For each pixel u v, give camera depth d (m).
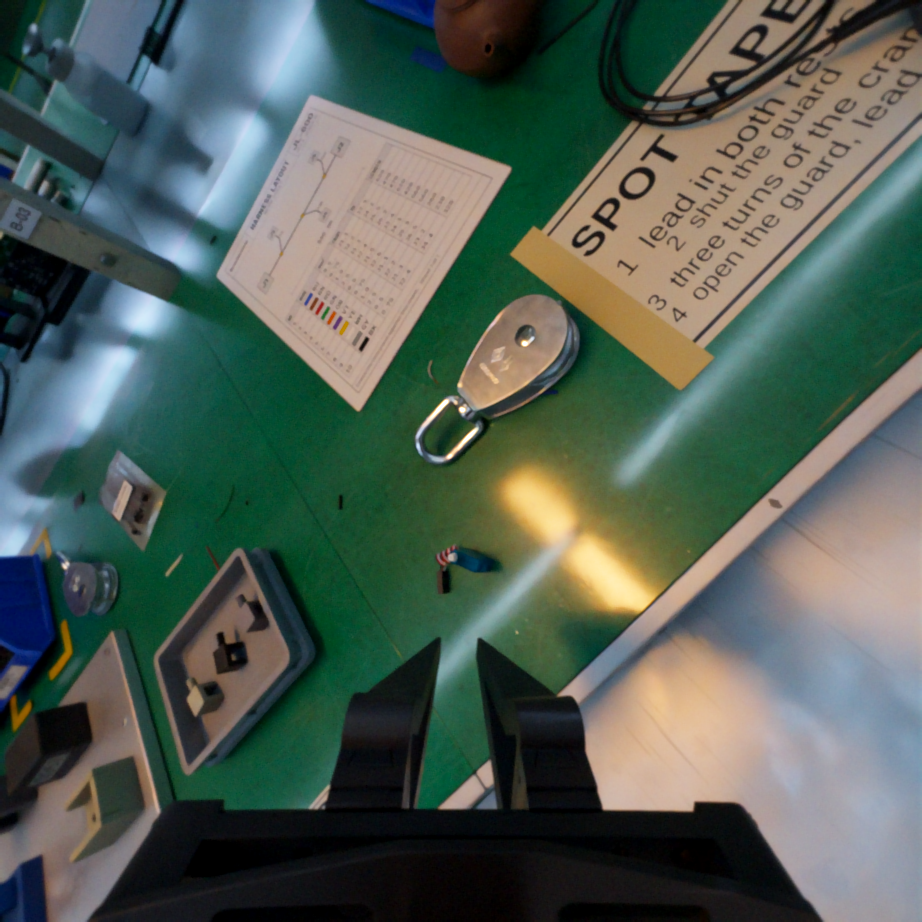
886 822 0.303
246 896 0.098
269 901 0.098
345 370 0.405
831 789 0.318
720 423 0.252
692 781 0.357
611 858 0.101
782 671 0.340
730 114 0.276
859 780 0.312
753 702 0.345
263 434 0.452
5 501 0.761
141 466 0.562
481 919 0.101
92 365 0.684
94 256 0.527
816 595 0.337
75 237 0.508
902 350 0.219
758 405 0.244
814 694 0.329
